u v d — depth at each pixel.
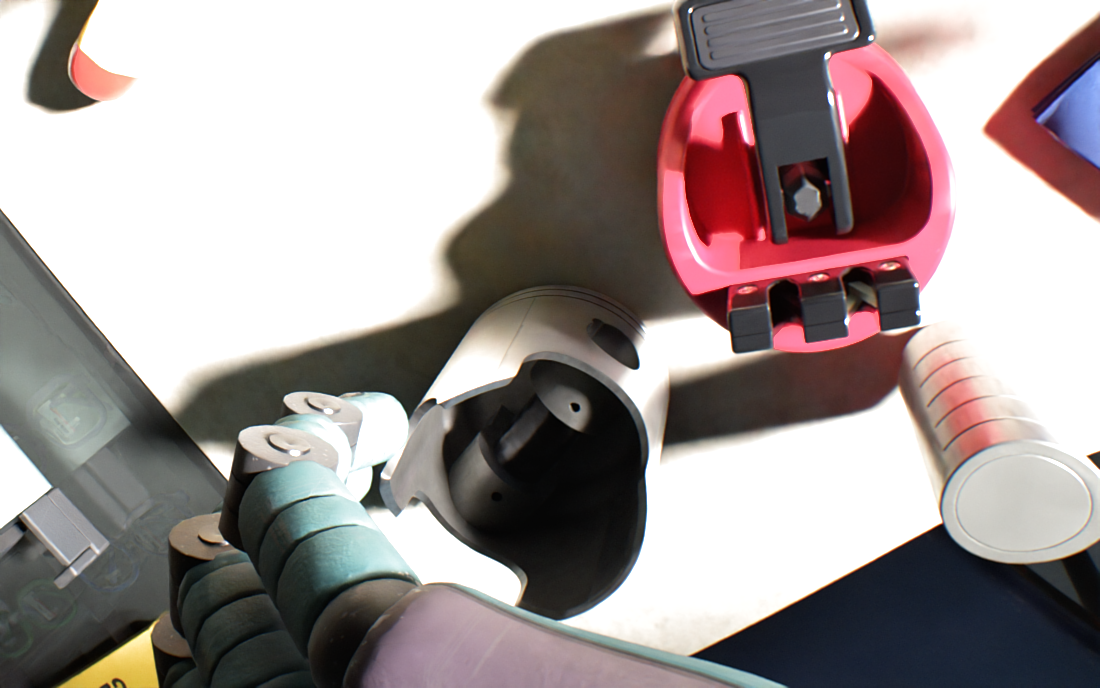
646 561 0.282
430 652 0.079
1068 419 0.208
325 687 0.088
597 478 0.270
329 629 0.089
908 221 0.189
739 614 0.270
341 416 0.142
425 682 0.078
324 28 0.287
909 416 0.198
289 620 0.099
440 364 0.300
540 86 0.260
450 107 0.275
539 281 0.276
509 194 0.274
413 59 0.276
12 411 0.708
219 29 0.304
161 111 0.323
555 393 0.241
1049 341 0.205
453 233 0.285
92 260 0.355
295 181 0.306
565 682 0.072
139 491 0.669
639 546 0.206
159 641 0.147
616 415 0.239
